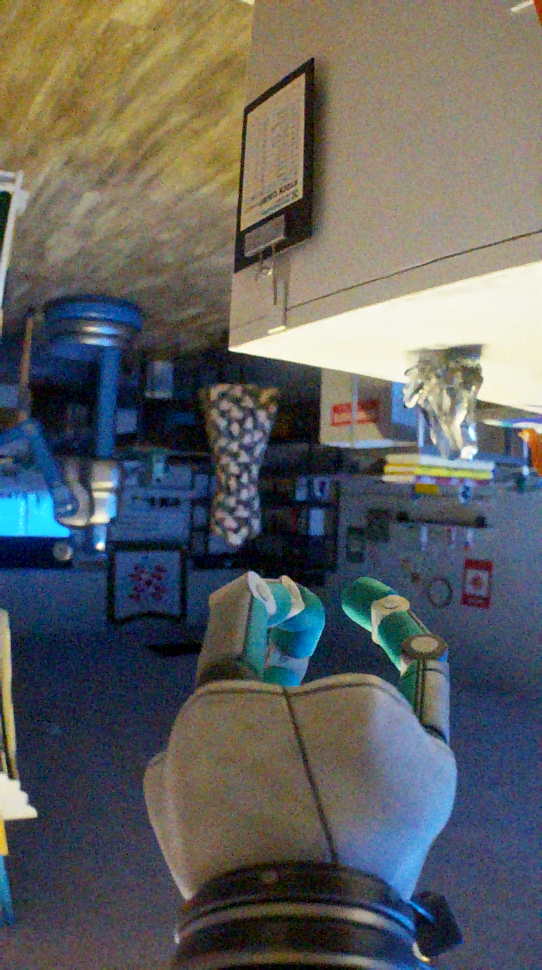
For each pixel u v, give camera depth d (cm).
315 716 15.9
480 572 582.3
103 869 244.4
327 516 772.9
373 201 43.9
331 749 15.1
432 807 14.9
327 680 16.9
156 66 138.3
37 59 129.1
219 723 15.8
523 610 538.7
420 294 40.3
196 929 11.7
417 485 597.8
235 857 13.2
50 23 114.8
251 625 20.3
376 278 43.6
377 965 10.3
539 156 31.9
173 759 16.1
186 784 15.1
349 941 10.6
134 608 767.8
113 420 364.4
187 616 814.4
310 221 48.0
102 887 229.1
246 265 55.5
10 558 705.6
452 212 37.7
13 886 216.4
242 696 16.5
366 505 717.7
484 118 35.1
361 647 711.4
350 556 735.3
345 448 746.4
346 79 46.6
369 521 704.9
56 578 715.5
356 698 16.1
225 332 426.9
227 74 143.3
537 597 527.5
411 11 40.0
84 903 214.3
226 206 230.7
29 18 111.4
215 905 11.9
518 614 542.9
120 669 591.3
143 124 168.3
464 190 36.8
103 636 724.1
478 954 184.7
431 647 23.1
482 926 203.7
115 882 234.9
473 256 36.4
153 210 233.6
